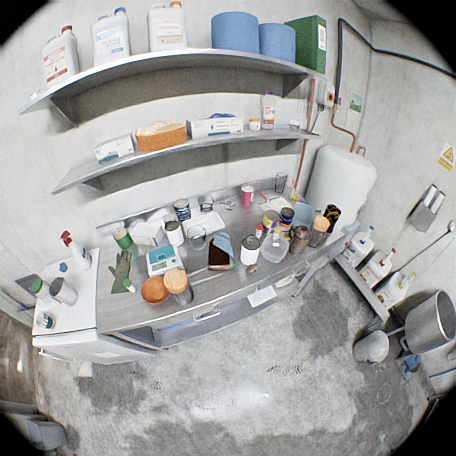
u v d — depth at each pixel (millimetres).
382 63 448
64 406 495
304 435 493
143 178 777
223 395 868
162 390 881
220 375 994
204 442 551
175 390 891
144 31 303
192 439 568
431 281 619
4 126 216
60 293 514
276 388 870
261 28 328
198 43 418
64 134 450
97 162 531
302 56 442
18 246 581
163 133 491
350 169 758
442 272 503
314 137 704
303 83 676
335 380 798
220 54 344
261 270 692
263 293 1308
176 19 243
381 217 1167
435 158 445
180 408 777
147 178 787
